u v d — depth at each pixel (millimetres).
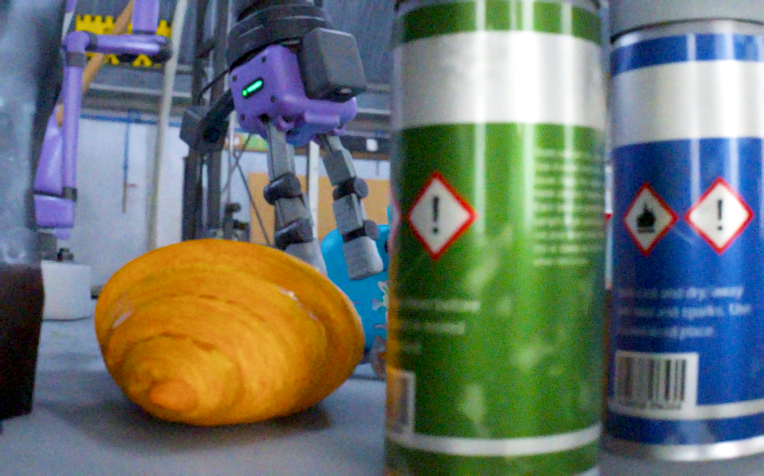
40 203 726
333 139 562
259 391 323
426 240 259
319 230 7469
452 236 254
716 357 276
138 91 8456
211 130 608
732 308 279
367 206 7731
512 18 263
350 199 544
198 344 316
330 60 527
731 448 269
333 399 416
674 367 281
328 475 267
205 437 314
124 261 8581
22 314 325
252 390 322
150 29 1194
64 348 538
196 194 2399
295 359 338
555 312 248
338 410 386
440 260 255
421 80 270
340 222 547
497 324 246
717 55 297
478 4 265
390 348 268
